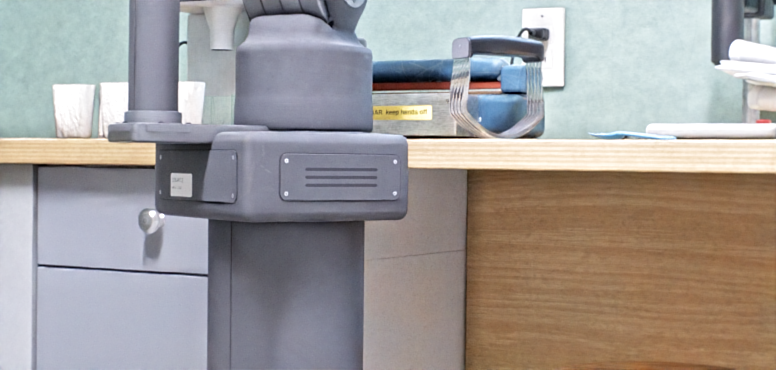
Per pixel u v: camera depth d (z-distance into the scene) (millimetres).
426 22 2381
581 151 1663
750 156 1567
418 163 1766
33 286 2116
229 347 1536
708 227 2120
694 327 2130
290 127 1535
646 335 2166
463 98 1782
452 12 2358
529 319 2259
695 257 2130
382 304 2090
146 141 1468
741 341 2096
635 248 2175
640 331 2171
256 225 1519
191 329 1978
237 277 1529
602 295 2201
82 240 2073
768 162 1558
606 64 2229
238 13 2210
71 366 2083
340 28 1575
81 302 2074
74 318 2080
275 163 1465
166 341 1999
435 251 2230
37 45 2795
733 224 2102
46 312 2106
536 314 2254
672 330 2147
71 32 2753
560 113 2266
